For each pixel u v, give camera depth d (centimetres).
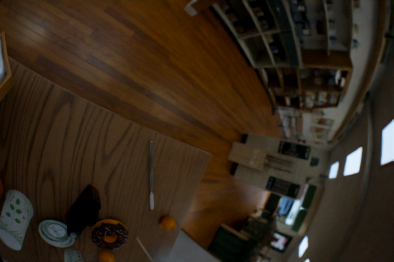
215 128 170.6
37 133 12.8
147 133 30.2
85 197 17.9
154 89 105.7
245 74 206.3
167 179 36.3
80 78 63.5
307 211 437.3
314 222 358.7
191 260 52.1
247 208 347.5
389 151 63.0
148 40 91.8
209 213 198.8
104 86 77.1
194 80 134.1
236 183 247.2
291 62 152.9
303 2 85.2
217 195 204.5
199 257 56.3
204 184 174.2
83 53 60.4
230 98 184.3
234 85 187.1
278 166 171.5
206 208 189.3
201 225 189.7
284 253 437.5
